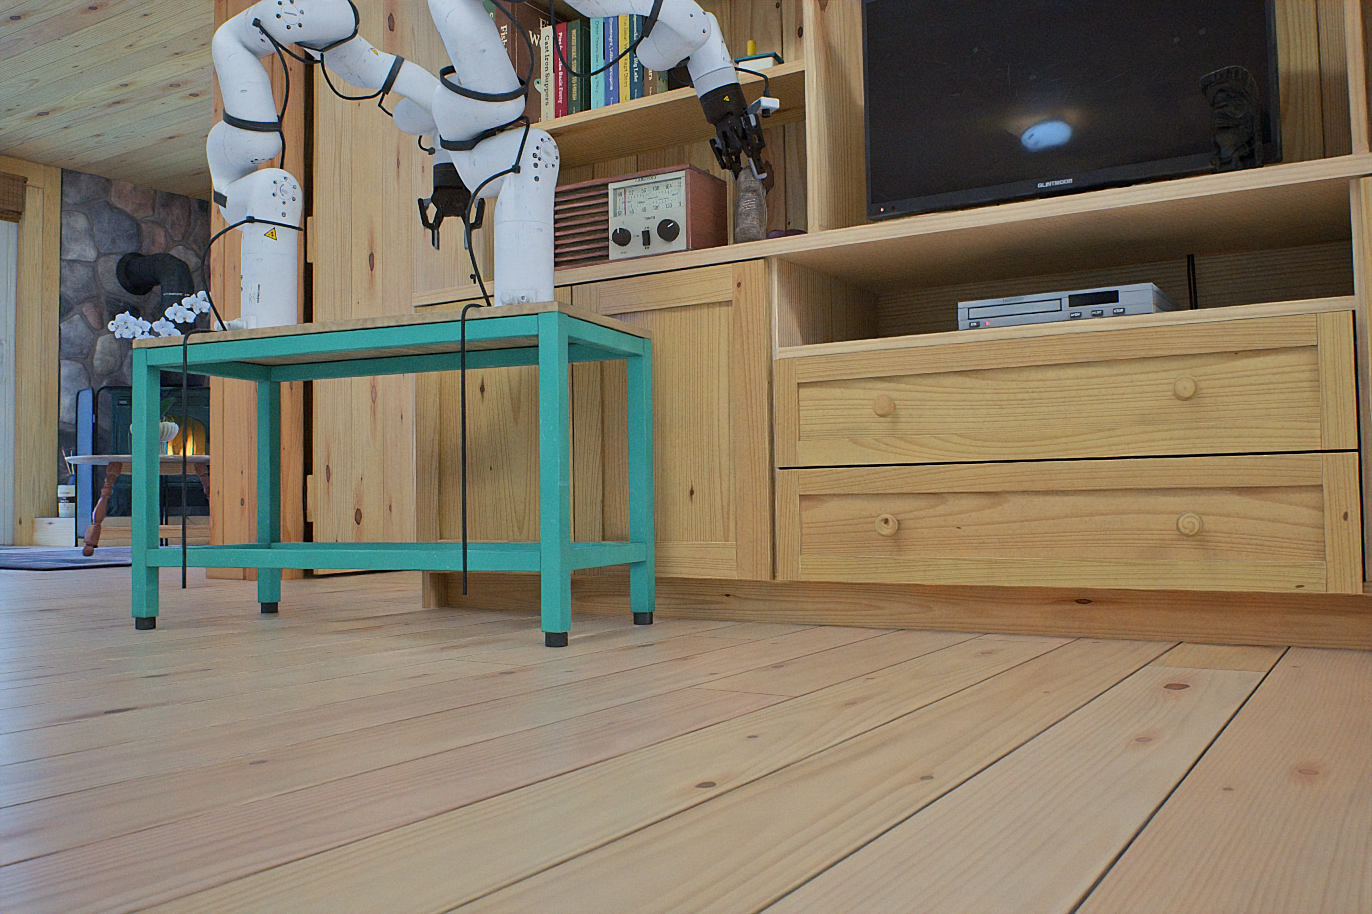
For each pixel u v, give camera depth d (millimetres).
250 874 641
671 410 1968
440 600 2298
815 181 2026
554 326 1655
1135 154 1735
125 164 6651
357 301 3421
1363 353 1432
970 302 1742
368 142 3484
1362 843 659
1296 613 1509
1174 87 1708
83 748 979
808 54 2039
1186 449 1523
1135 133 1736
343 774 878
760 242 1872
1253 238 1779
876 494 1766
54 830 728
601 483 2034
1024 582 1634
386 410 3524
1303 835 678
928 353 1719
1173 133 1707
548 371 1656
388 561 1750
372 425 3465
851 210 2141
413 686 1302
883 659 1464
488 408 2189
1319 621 1494
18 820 751
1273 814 724
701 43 1904
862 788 815
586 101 2440
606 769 885
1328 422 1434
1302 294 1837
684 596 2017
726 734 1012
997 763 883
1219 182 1507
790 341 1915
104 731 1053
